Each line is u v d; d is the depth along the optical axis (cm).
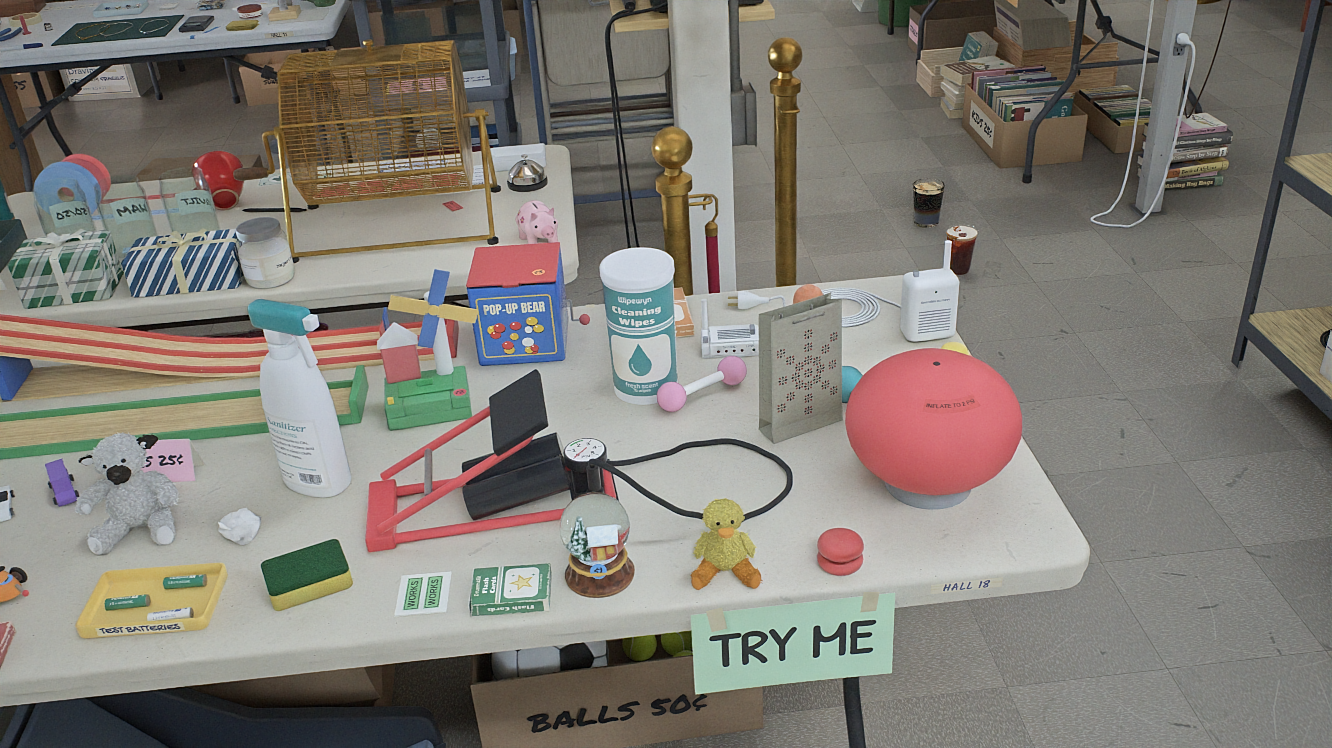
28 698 137.2
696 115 224.0
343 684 212.6
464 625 138.3
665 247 215.6
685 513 148.3
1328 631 230.3
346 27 640.8
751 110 226.9
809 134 468.2
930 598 142.3
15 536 157.6
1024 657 229.2
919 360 147.4
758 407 173.1
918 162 438.0
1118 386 306.0
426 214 238.8
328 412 155.3
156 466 165.4
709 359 185.3
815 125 476.1
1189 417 292.7
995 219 393.5
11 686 135.6
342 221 238.3
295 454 157.4
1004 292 351.4
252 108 535.0
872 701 222.1
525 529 152.6
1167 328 328.8
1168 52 362.6
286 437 156.4
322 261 223.2
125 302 213.6
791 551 146.0
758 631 141.8
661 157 204.5
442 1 571.1
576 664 211.8
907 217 398.8
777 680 146.0
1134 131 382.3
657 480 159.7
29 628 142.2
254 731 201.8
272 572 143.3
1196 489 269.1
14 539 157.0
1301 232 372.8
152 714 197.6
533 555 148.2
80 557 153.0
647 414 173.3
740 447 165.0
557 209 237.1
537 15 360.6
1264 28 547.2
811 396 164.2
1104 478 274.4
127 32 369.2
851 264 372.3
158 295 214.9
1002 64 469.3
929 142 453.8
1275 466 274.4
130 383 188.6
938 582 140.7
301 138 212.0
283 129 211.9
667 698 211.5
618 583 141.4
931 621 238.8
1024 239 379.9
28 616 144.1
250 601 144.0
